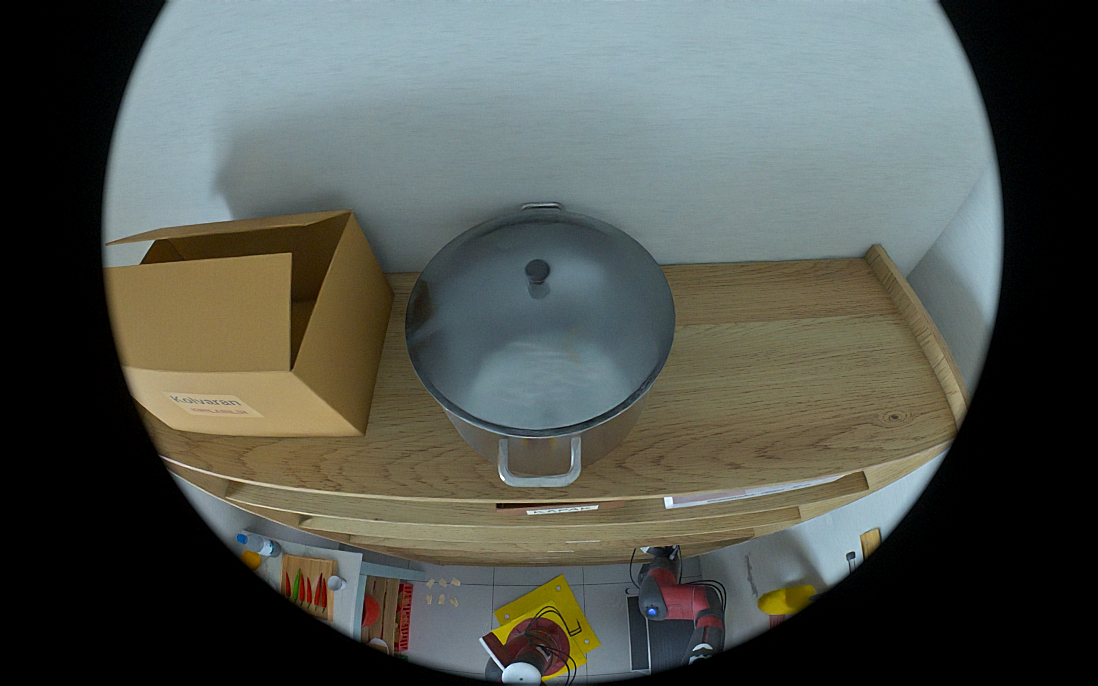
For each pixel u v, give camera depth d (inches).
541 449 13.51
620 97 17.22
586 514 23.40
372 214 21.92
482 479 16.60
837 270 24.29
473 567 70.78
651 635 49.03
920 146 18.82
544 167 19.83
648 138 18.71
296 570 42.78
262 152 18.74
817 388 18.85
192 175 19.53
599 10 14.63
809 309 22.29
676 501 21.93
